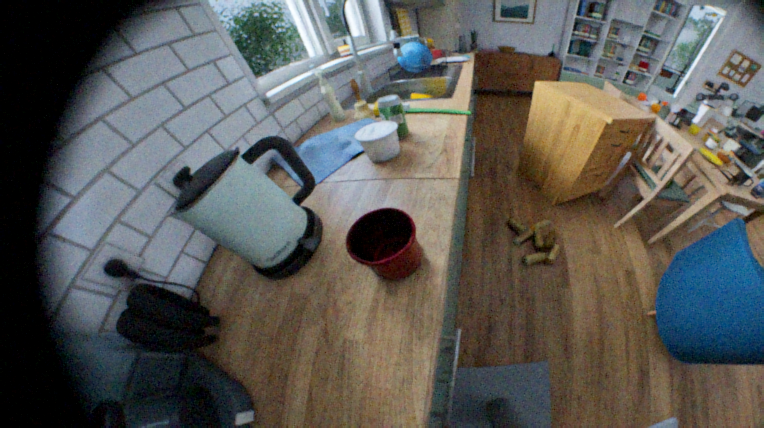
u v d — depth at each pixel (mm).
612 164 1110
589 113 779
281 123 491
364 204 371
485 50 2076
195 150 259
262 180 218
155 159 181
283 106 475
